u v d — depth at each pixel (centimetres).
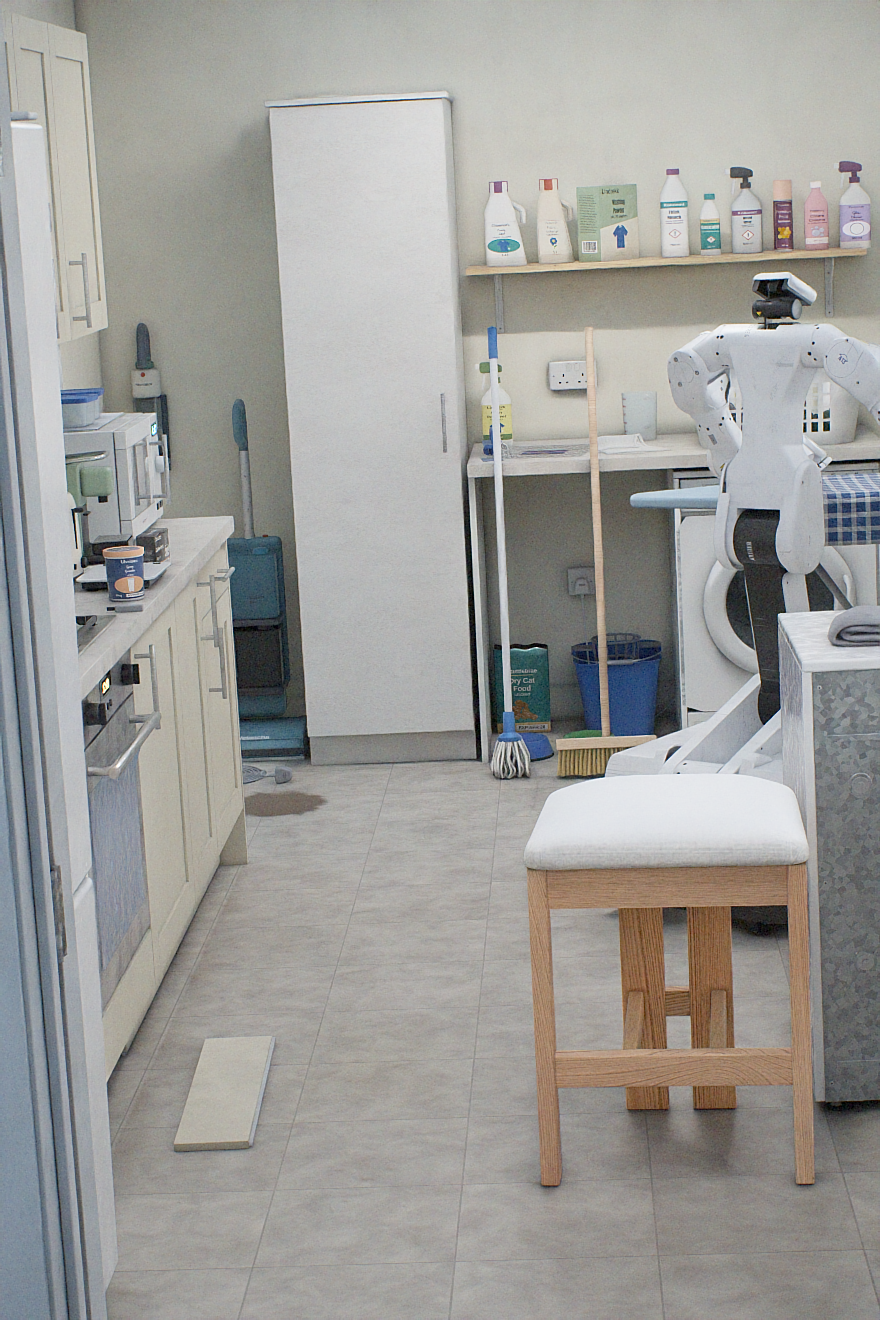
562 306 814.7
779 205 791.3
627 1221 437.9
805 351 601.5
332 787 762.6
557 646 834.9
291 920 627.3
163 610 561.6
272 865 678.8
